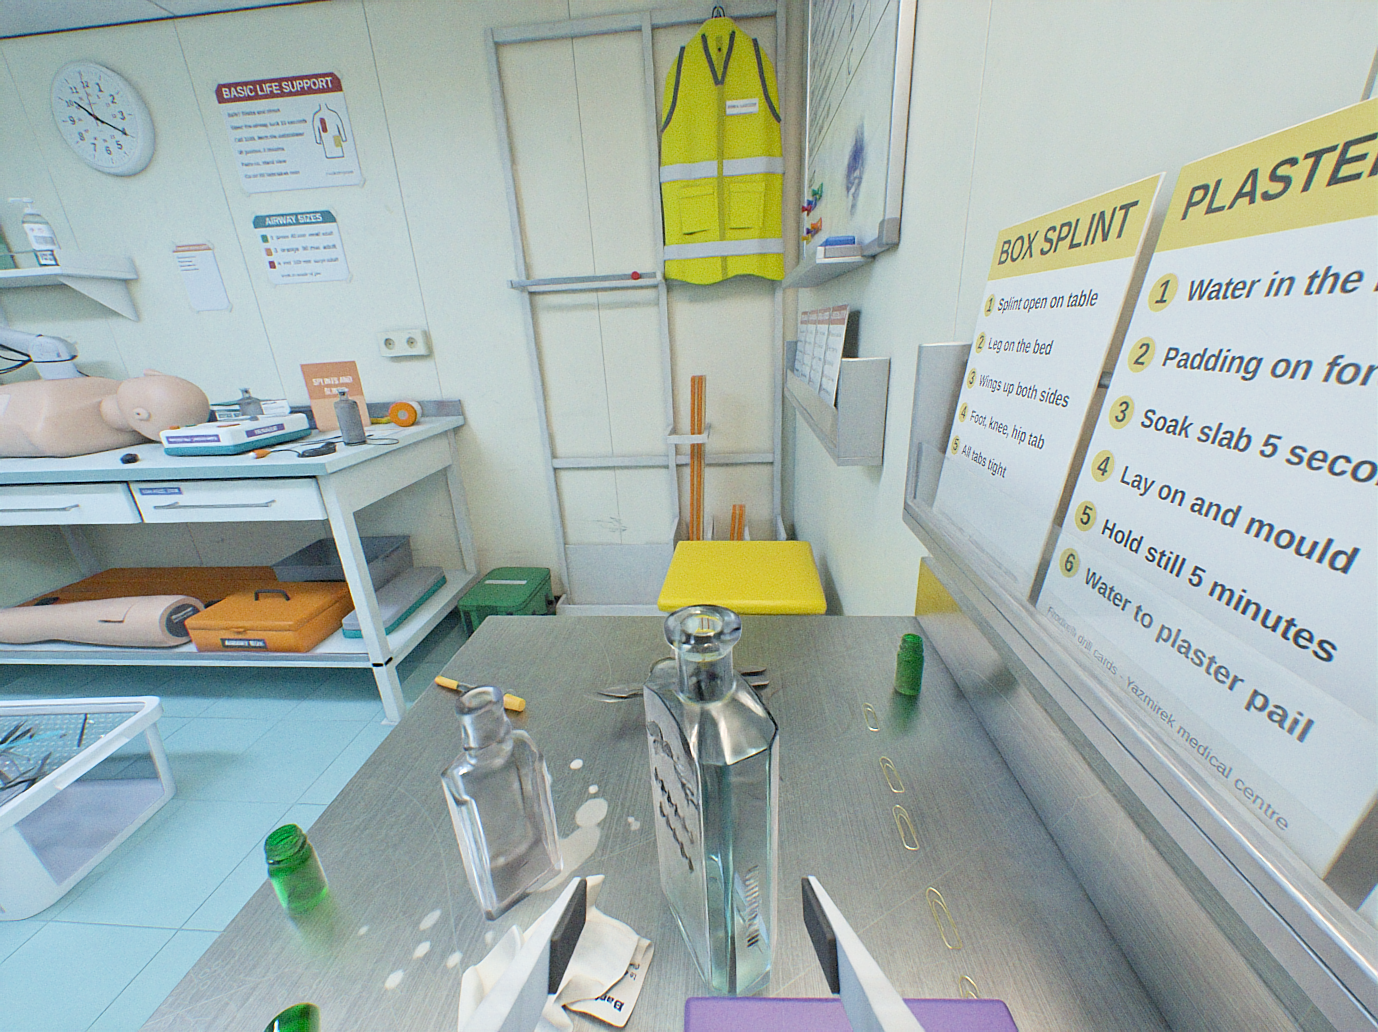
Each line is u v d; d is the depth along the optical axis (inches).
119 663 63.19
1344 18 6.97
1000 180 15.98
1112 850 10.63
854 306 35.70
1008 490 12.68
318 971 10.80
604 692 17.17
